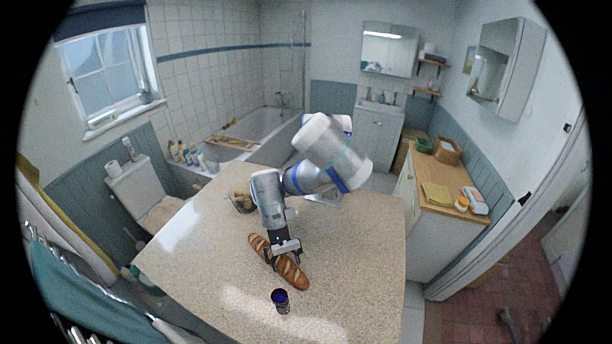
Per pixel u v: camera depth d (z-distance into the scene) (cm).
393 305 54.6
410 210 101.7
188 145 176.4
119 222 115.4
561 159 32.9
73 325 11.3
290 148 258.5
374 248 74.5
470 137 108.0
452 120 140.1
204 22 141.2
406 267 113.2
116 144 104.5
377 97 224.1
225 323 49.5
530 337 59.1
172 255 67.8
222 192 101.3
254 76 247.3
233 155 238.0
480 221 70.7
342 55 209.8
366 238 78.8
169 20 108.7
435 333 90.3
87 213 87.9
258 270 66.7
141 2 77.9
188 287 57.9
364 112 202.4
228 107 218.5
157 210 122.7
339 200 96.5
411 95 203.6
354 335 47.6
